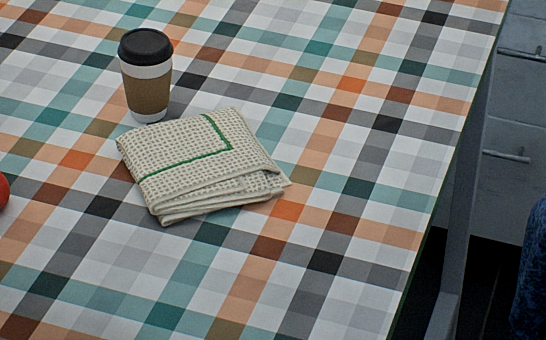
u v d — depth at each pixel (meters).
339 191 1.436
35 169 1.447
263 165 1.435
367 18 1.742
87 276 1.308
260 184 1.413
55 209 1.392
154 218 1.386
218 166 1.429
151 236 1.362
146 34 1.496
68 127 1.514
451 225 2.055
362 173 1.464
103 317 1.261
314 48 1.675
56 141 1.491
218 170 1.423
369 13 1.753
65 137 1.498
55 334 1.240
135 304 1.278
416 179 1.459
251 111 1.555
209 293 1.294
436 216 2.431
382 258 1.347
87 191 1.419
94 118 1.531
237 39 1.686
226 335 1.248
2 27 1.688
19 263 1.320
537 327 1.419
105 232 1.364
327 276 1.322
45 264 1.320
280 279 1.315
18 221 1.373
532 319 1.409
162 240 1.357
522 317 1.411
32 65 1.618
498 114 2.259
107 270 1.316
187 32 1.695
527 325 1.415
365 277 1.323
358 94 1.593
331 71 1.633
